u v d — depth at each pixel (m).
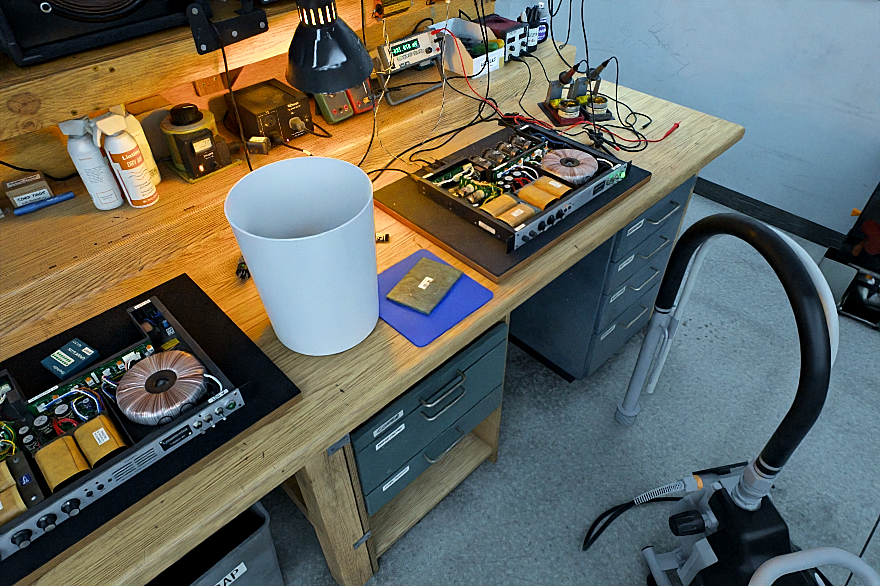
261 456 0.946
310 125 1.579
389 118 1.663
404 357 1.099
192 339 1.049
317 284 0.961
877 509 1.790
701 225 1.388
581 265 1.811
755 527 1.353
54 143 1.404
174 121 1.390
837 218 2.654
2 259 1.208
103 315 1.161
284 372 1.077
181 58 1.212
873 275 2.241
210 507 0.882
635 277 1.922
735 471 1.492
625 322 2.091
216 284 1.266
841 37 2.314
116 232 1.272
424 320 1.167
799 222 2.784
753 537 1.342
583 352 2.012
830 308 1.167
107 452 0.882
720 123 1.786
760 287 2.552
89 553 0.833
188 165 1.404
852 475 1.876
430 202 1.441
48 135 1.387
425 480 1.794
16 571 0.789
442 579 1.658
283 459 0.942
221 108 1.657
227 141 1.577
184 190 1.395
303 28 1.107
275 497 1.855
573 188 1.428
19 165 1.375
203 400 0.997
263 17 1.288
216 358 1.070
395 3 1.474
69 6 1.071
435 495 1.756
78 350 1.072
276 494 1.863
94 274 1.232
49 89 1.075
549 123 1.806
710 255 2.724
